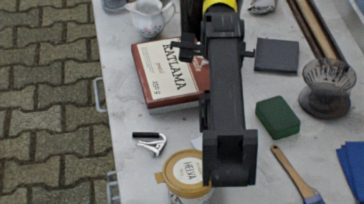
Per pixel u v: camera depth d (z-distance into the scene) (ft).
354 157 4.316
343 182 4.219
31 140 8.335
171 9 5.598
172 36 5.333
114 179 7.846
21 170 7.968
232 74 3.441
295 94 4.814
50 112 8.673
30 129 8.473
